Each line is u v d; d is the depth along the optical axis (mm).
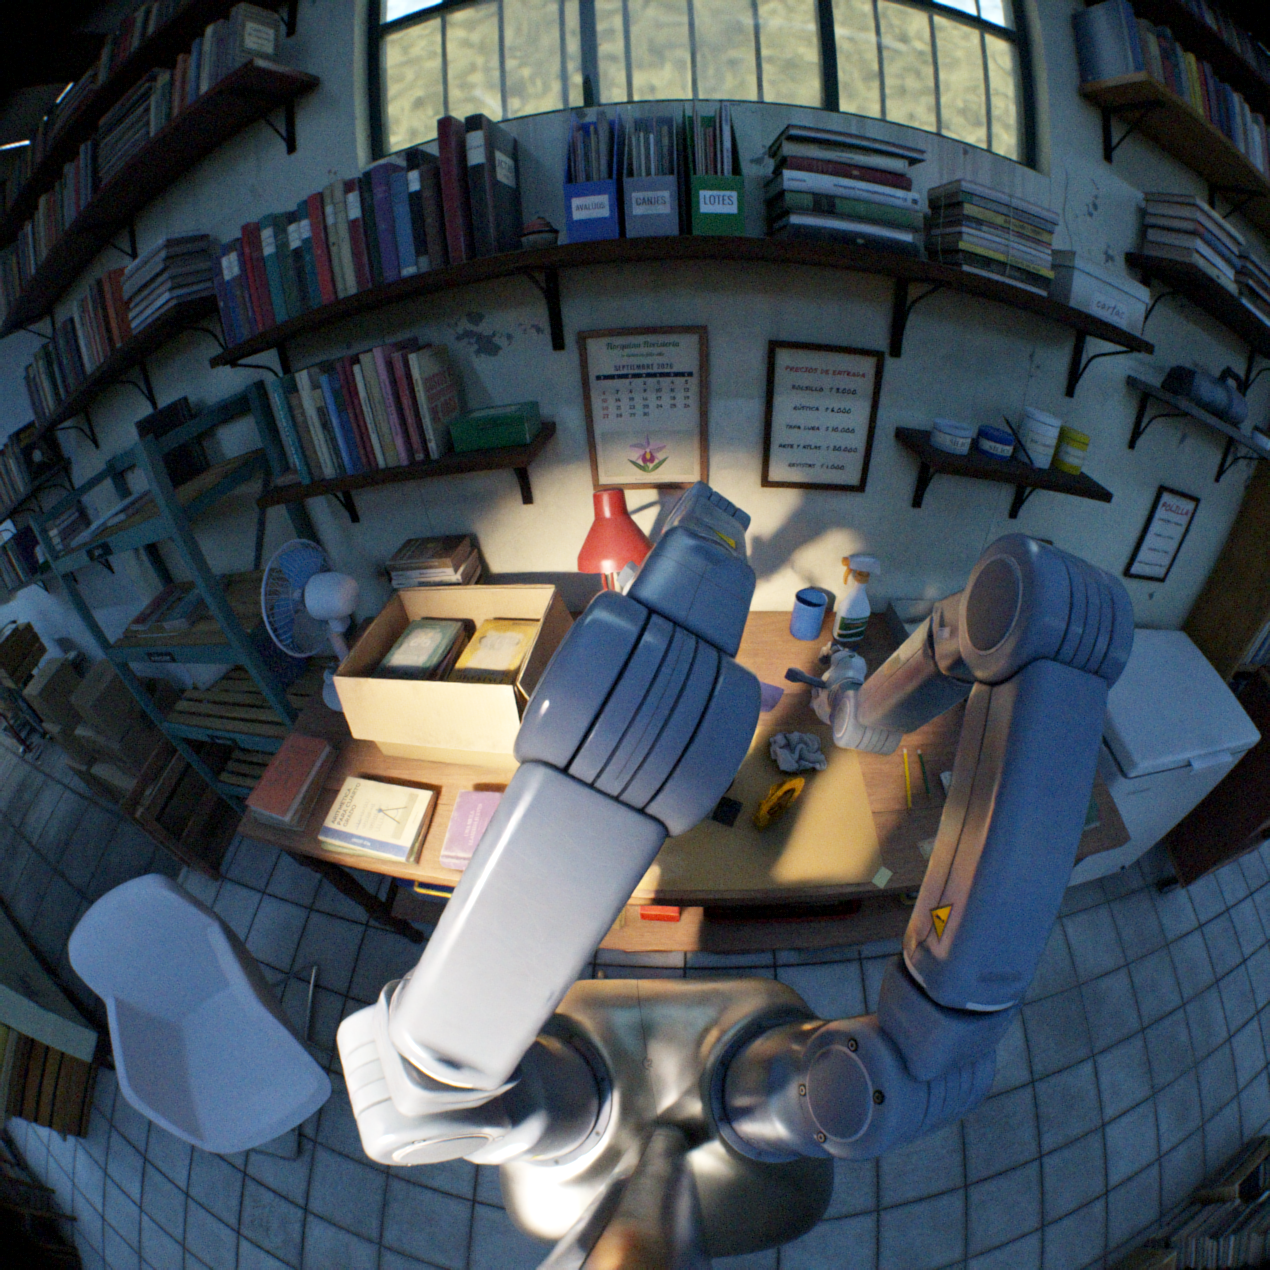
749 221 667
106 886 1235
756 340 832
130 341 513
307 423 769
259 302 563
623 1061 366
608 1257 53
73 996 719
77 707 1132
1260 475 689
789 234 546
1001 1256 393
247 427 920
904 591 1213
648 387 903
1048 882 200
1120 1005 910
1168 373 603
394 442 802
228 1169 549
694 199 505
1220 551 944
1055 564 211
